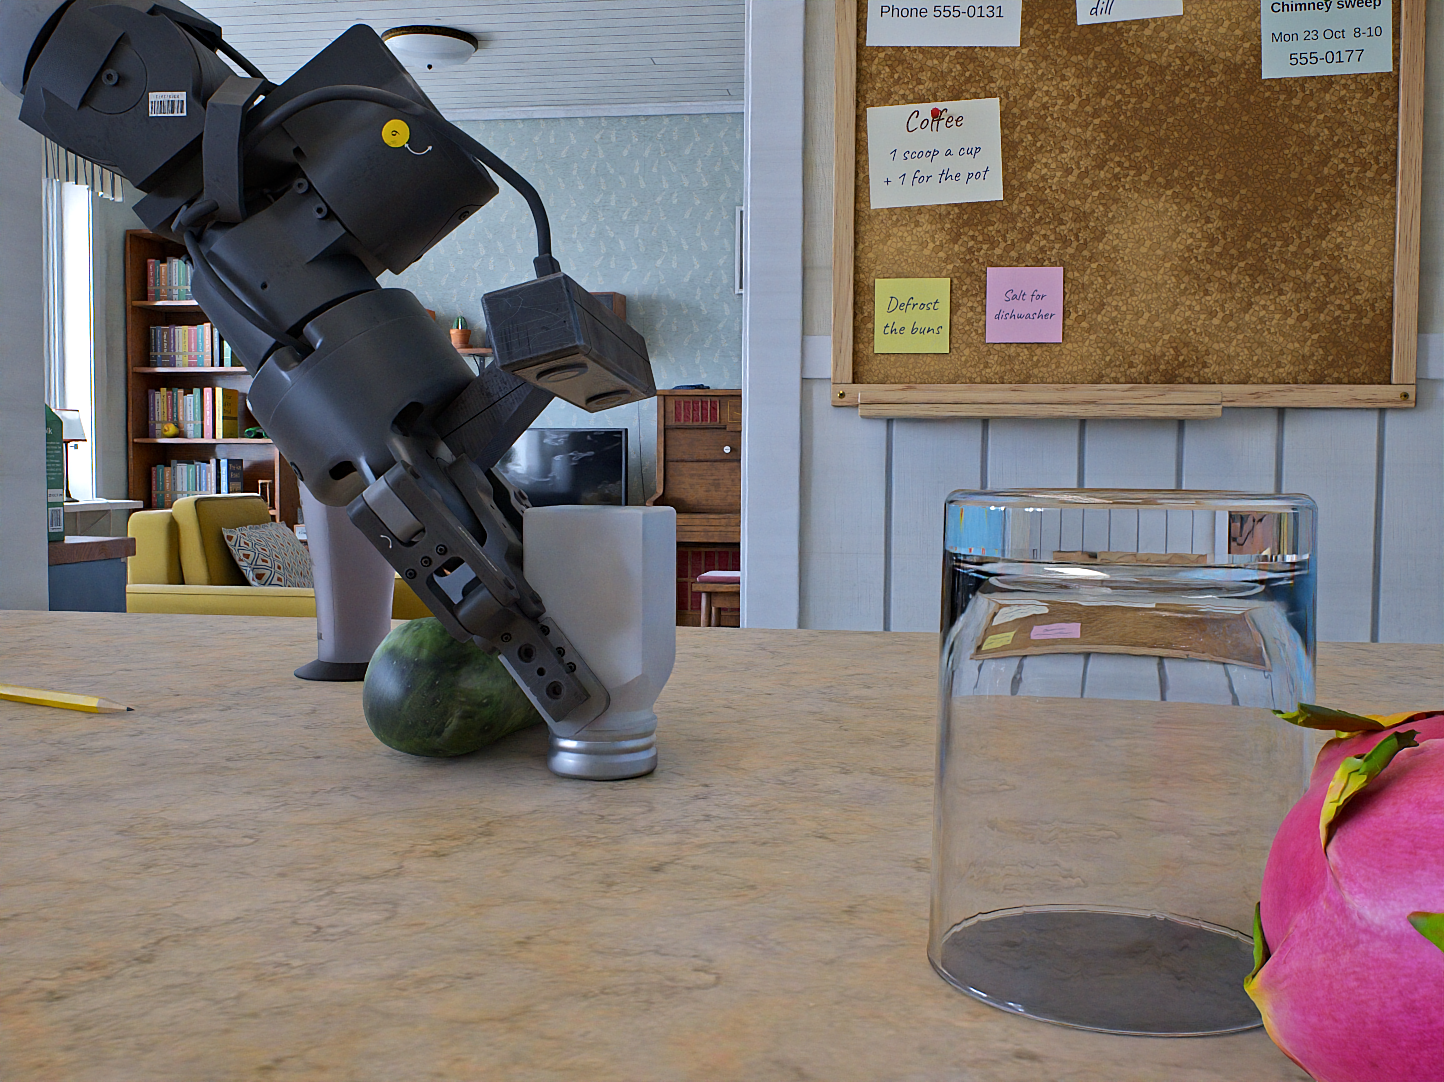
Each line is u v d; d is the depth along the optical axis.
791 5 1.431
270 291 0.512
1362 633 1.398
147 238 6.150
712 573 5.457
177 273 6.108
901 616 1.460
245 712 0.636
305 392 0.501
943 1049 0.273
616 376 0.520
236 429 6.190
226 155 0.504
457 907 0.358
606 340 0.501
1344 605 1.399
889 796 0.483
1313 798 0.232
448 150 0.514
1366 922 0.200
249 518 4.255
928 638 0.932
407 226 0.524
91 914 0.349
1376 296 1.368
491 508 0.505
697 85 5.688
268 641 0.889
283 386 0.504
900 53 1.419
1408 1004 0.194
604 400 0.553
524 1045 0.273
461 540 0.466
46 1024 0.280
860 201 1.432
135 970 0.311
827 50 1.440
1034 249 1.411
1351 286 1.371
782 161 1.441
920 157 1.420
